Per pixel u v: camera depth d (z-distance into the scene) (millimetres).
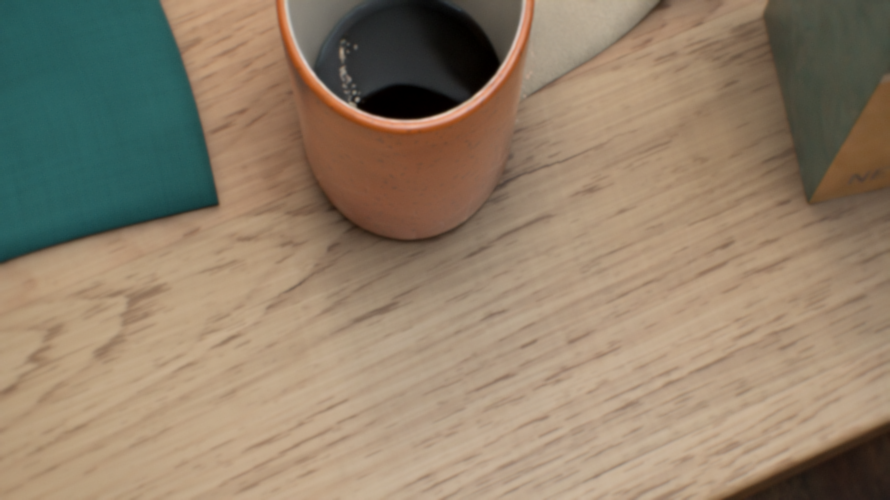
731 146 573
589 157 570
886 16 466
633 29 585
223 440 537
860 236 565
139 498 530
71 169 559
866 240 565
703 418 544
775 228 565
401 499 533
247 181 564
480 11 551
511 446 539
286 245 557
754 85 581
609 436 542
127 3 578
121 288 551
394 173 497
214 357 545
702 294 557
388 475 535
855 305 558
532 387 546
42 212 554
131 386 541
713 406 546
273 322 549
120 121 564
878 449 1309
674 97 578
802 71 551
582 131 573
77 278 551
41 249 553
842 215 567
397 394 543
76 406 539
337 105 468
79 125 563
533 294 555
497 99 478
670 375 548
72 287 550
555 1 586
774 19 575
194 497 531
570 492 536
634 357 550
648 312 555
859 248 564
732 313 555
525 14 478
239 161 566
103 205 556
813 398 548
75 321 547
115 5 578
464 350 549
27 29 574
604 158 571
